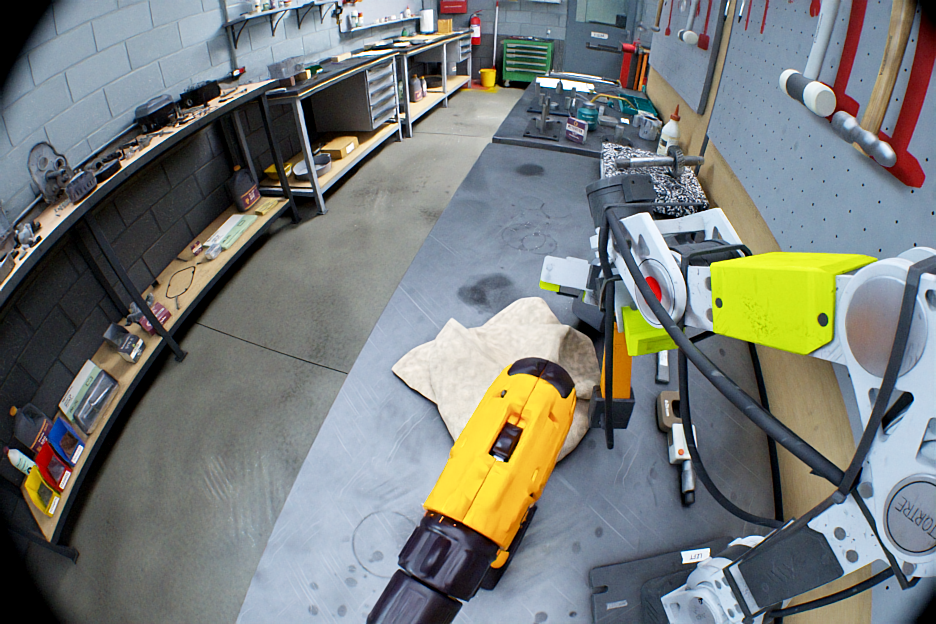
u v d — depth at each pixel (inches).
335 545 12.84
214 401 54.21
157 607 27.59
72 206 30.01
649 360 19.81
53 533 23.30
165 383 55.45
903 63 5.65
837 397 11.54
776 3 14.43
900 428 2.72
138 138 48.79
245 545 38.52
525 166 35.92
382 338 20.66
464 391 16.91
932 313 2.25
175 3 43.72
